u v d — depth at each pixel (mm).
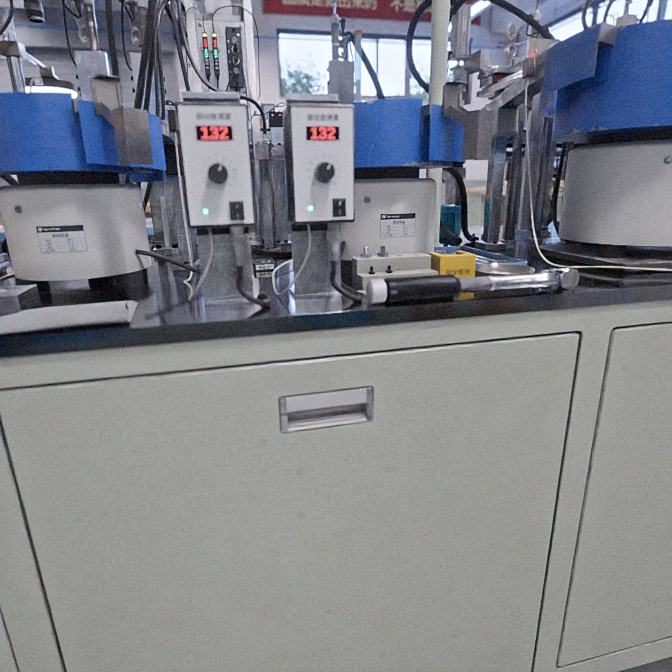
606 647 831
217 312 537
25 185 600
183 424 531
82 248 624
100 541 549
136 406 512
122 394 505
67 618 568
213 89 858
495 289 589
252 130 996
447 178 1279
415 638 715
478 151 616
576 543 741
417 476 627
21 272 636
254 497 579
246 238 557
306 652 672
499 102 910
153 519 556
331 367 552
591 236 770
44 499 519
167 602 594
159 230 1029
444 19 854
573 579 759
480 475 651
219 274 561
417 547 663
